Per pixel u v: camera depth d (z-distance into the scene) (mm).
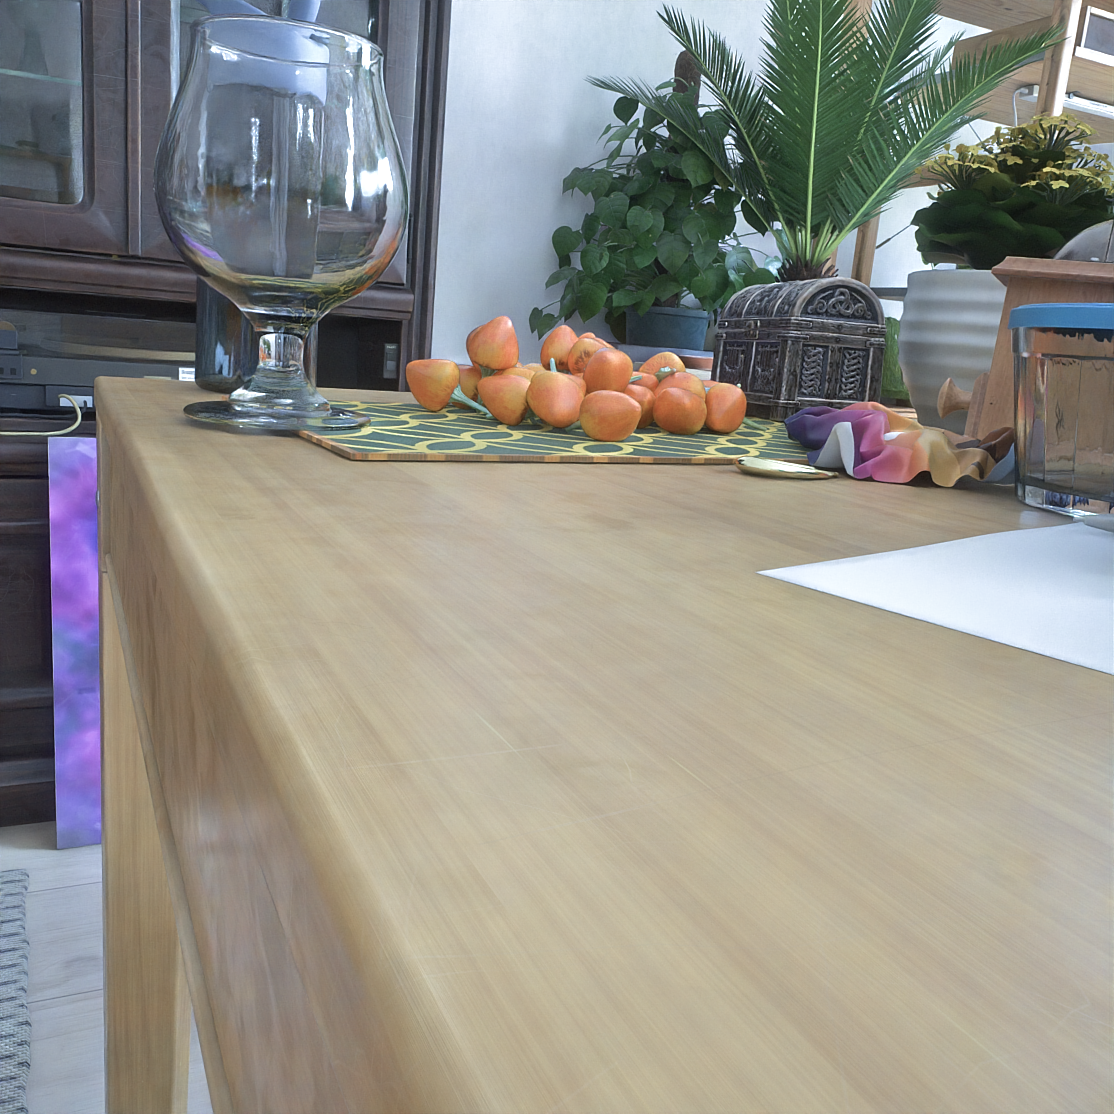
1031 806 132
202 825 241
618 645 185
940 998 91
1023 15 2335
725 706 159
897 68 1729
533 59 2145
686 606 216
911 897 107
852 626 211
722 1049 82
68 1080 1062
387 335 1917
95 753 1499
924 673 184
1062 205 717
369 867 104
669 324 2142
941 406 610
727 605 220
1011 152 746
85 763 1495
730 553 274
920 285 754
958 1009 89
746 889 106
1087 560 308
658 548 273
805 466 468
